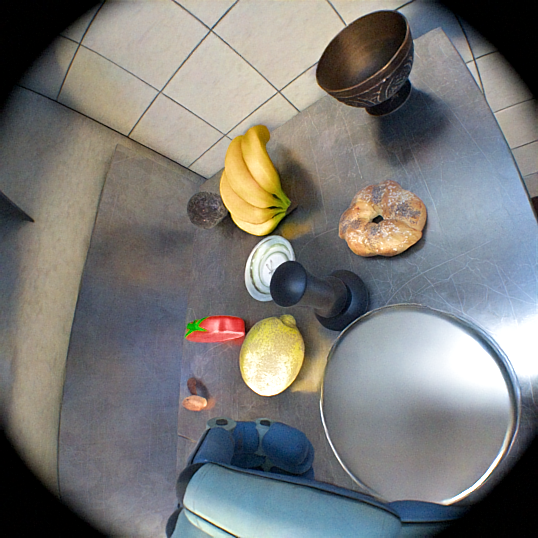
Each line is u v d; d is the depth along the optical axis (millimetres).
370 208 298
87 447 367
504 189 226
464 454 149
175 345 518
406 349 192
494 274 219
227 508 57
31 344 370
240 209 400
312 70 435
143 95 473
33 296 387
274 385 294
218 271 509
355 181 345
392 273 285
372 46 319
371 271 302
